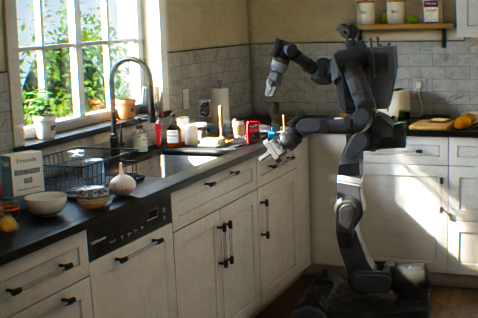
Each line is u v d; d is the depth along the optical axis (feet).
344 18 17.139
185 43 15.313
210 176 11.858
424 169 14.973
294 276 15.308
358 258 13.129
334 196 15.769
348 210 12.872
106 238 9.376
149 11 14.327
